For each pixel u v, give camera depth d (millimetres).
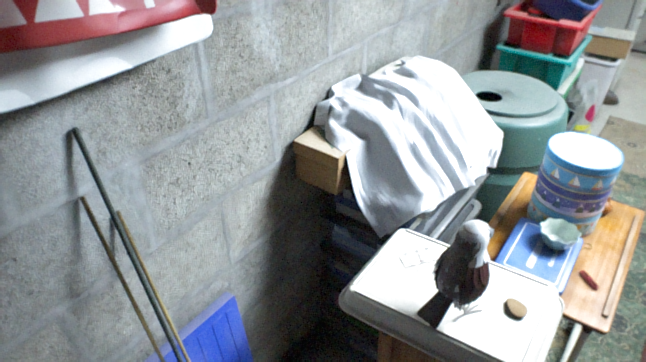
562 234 1429
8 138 774
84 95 856
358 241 1545
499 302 1125
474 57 2492
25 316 910
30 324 925
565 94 2672
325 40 1386
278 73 1268
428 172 1382
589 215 1461
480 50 2529
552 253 1386
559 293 1271
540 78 2443
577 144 1471
